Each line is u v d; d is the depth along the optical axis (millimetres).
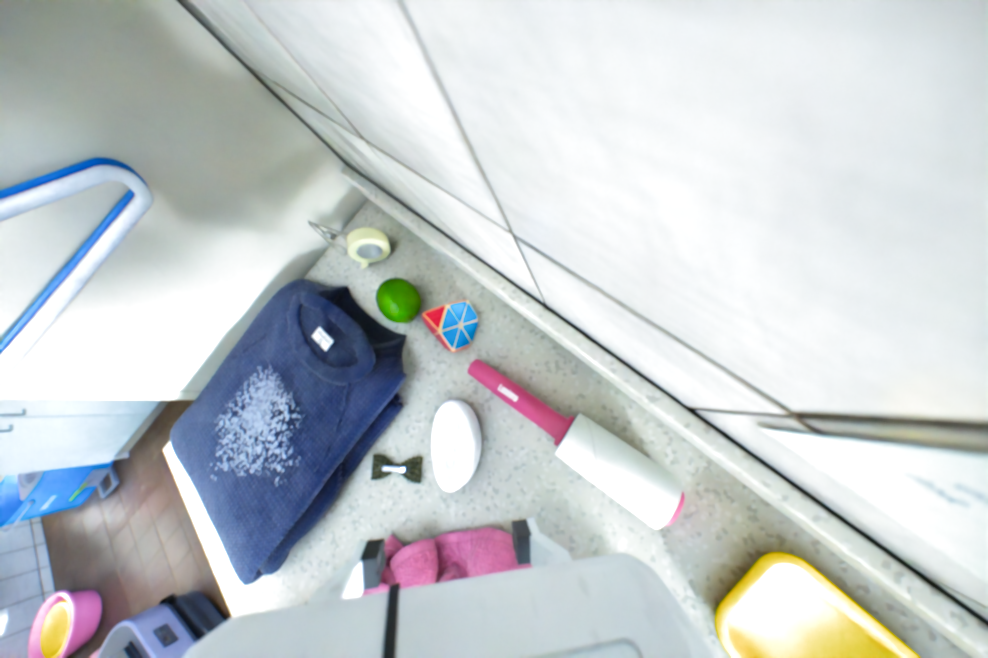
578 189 90
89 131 267
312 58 155
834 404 94
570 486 307
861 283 54
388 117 151
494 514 321
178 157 315
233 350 426
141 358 396
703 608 256
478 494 331
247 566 330
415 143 157
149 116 286
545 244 152
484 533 310
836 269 55
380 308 373
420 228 367
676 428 260
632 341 193
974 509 86
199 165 330
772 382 110
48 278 300
